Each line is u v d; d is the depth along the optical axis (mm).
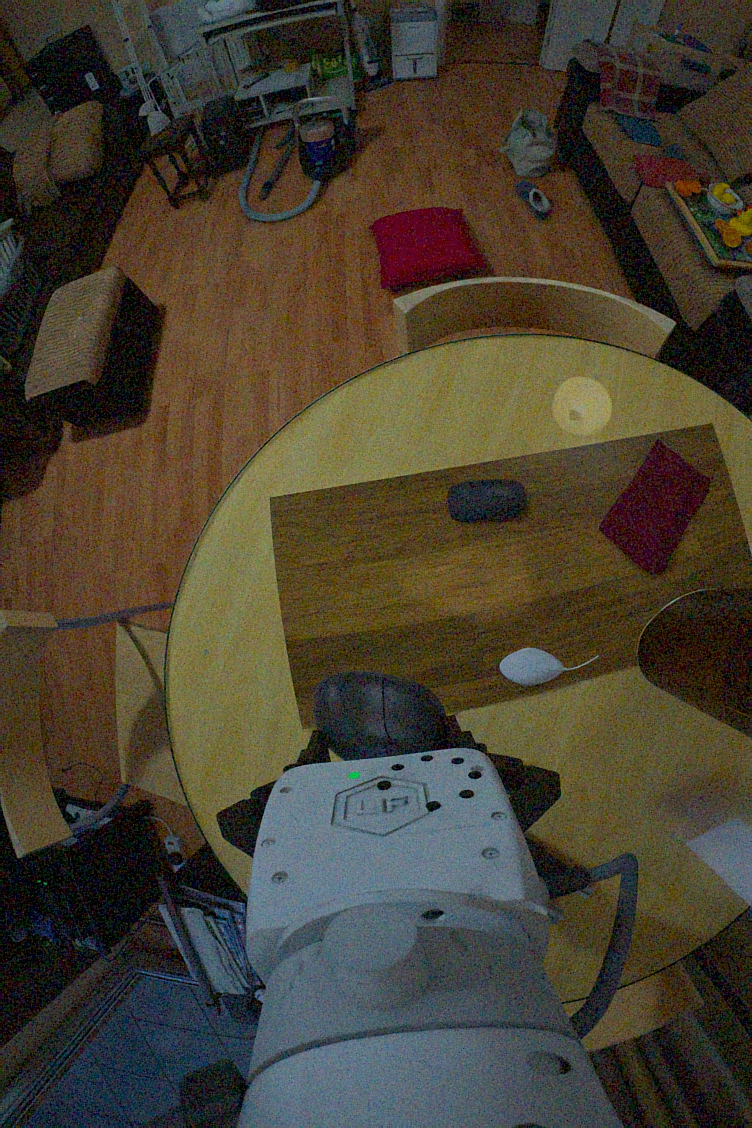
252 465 565
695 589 565
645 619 546
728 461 646
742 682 292
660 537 568
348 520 549
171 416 1314
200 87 1852
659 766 485
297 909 65
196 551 516
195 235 1588
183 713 439
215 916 554
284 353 1436
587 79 1402
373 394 618
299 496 551
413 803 121
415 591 530
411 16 1702
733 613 387
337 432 594
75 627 526
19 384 1001
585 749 489
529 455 604
